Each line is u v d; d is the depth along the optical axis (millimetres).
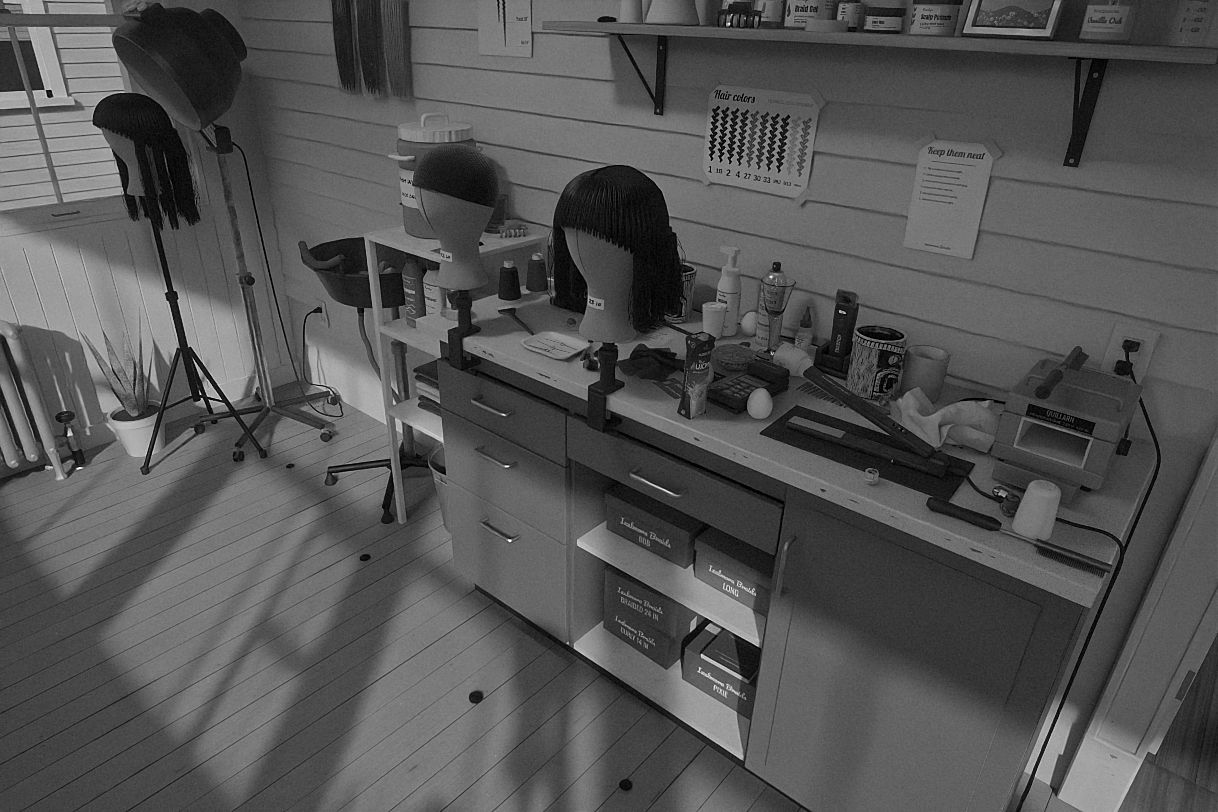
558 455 1774
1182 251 1307
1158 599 1500
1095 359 1447
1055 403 1254
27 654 2080
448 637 2184
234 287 3295
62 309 2830
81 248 2815
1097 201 1368
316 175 3005
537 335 1783
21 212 2680
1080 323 1449
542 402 1762
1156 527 1476
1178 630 1492
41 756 1800
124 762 1793
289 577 2394
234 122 3087
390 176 2690
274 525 2630
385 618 2245
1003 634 1198
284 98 2965
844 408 1520
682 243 1980
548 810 1718
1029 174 1417
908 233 1595
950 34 1340
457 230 1650
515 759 1833
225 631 2180
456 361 1821
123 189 2625
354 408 3411
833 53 1581
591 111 2026
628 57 1900
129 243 2933
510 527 2003
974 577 1200
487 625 2231
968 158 1474
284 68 2897
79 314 2878
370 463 2841
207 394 3341
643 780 1792
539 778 1789
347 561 2471
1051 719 1756
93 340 2942
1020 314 1512
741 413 1489
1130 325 1388
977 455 1368
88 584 2337
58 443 2833
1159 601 1498
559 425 1736
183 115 2690
